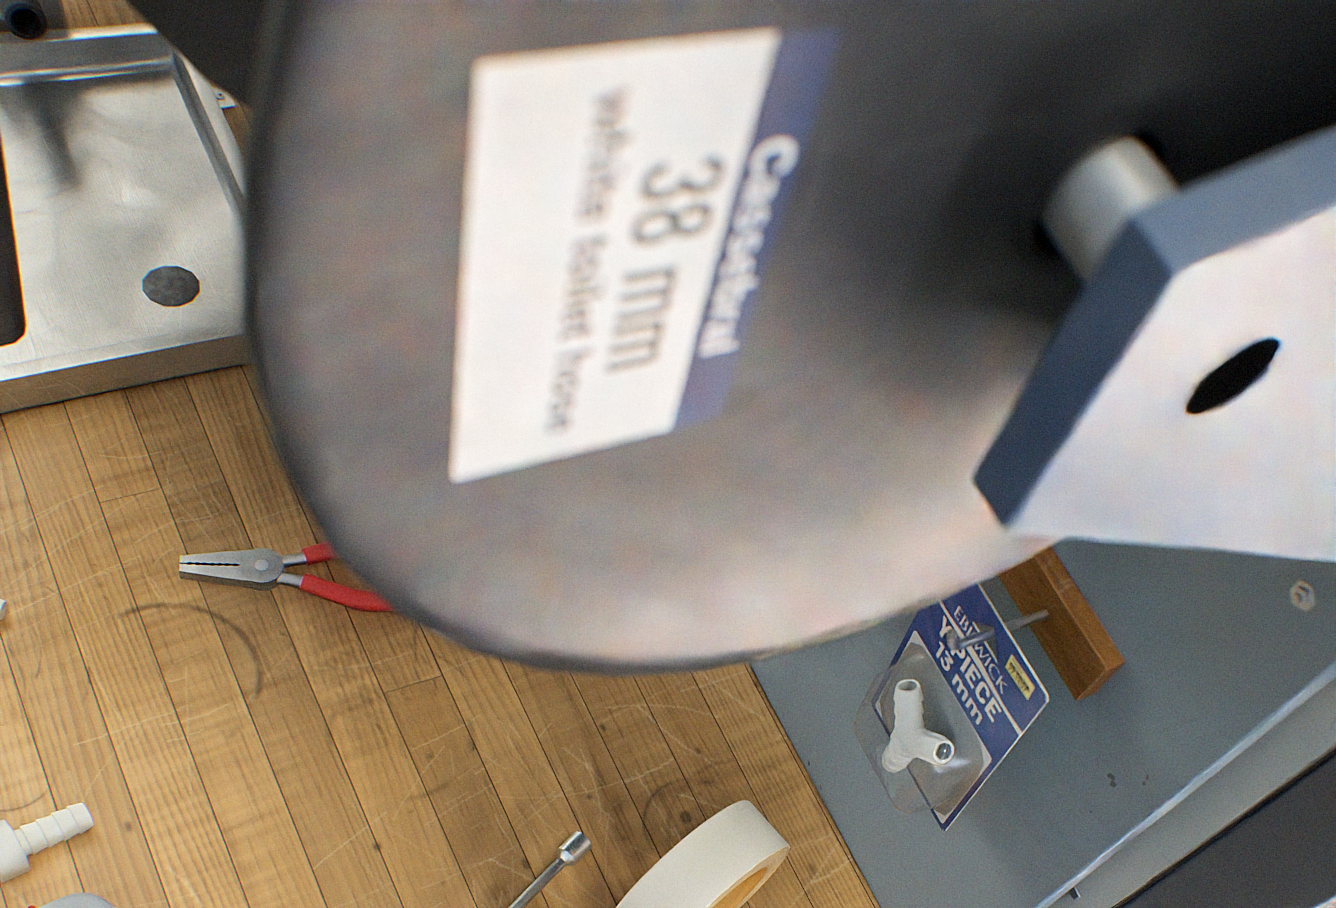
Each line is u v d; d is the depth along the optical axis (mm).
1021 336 314
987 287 286
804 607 392
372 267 202
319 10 160
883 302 275
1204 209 218
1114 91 248
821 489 333
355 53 167
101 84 1003
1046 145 252
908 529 379
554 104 191
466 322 221
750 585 362
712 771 881
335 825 799
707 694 907
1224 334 241
